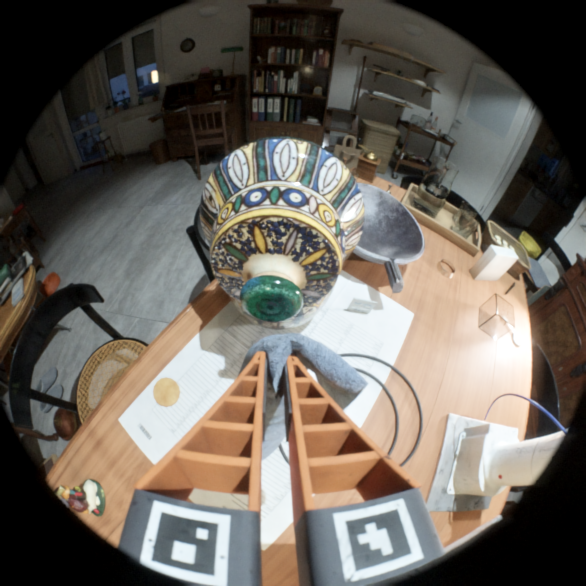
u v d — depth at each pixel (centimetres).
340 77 186.0
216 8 100.1
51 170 237.8
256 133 231.7
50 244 155.0
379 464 5.0
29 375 32.9
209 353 39.4
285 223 17.8
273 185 19.1
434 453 29.9
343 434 6.3
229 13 111.7
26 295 68.8
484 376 38.5
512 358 40.9
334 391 14.3
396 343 43.0
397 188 81.9
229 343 40.9
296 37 134.9
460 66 126.9
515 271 57.5
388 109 211.2
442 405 35.3
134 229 167.1
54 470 18.5
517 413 32.1
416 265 56.4
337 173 21.3
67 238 160.2
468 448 26.3
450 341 43.7
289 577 16.3
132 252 151.4
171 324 42.2
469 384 37.6
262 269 19.9
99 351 63.7
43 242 156.9
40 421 67.8
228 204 20.0
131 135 231.2
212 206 23.2
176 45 138.7
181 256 151.3
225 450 6.4
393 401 35.6
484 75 109.2
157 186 209.6
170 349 39.0
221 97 199.2
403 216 56.8
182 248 155.8
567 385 57.9
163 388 33.9
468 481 21.7
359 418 34.4
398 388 37.6
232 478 5.0
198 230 56.9
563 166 158.2
